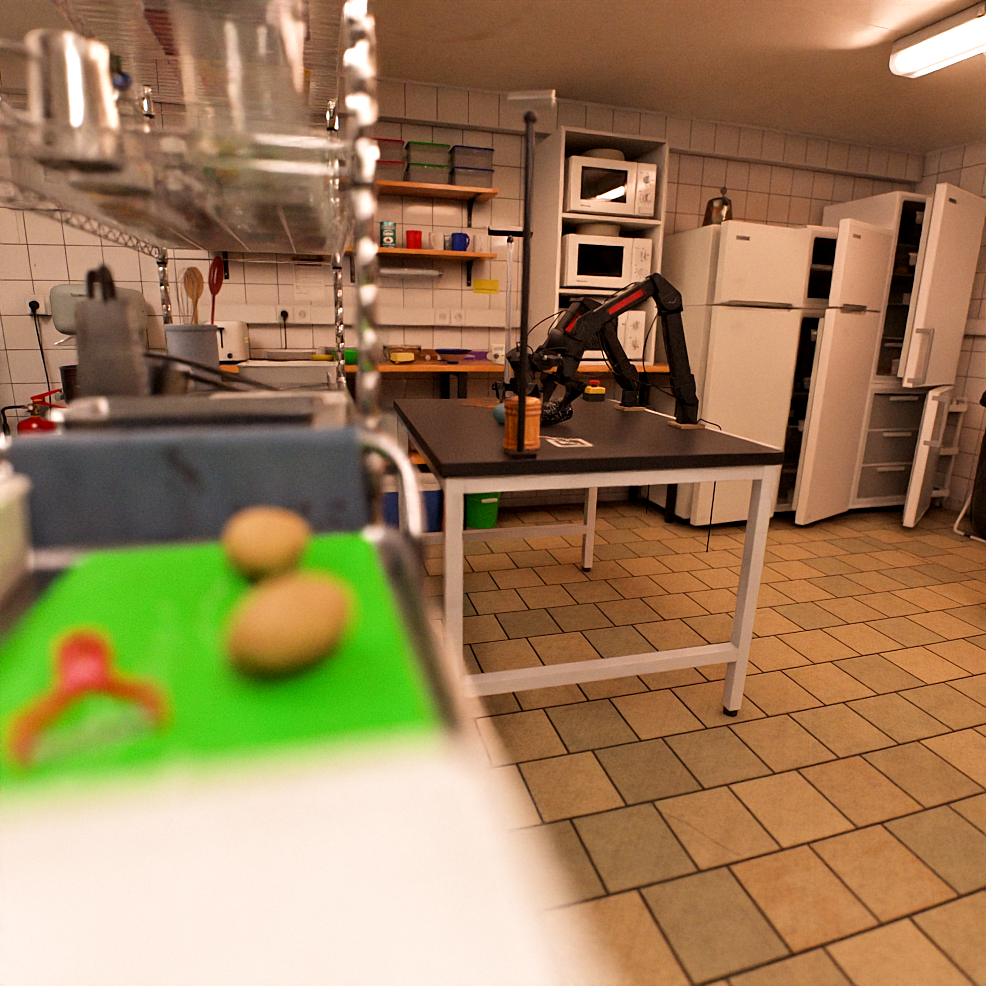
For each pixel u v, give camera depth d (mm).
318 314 3089
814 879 1209
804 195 3690
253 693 338
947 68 2520
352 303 3167
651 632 2219
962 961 1035
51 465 588
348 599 374
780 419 3322
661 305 1764
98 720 310
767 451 1524
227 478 638
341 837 149
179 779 272
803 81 2755
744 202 3598
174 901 130
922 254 3137
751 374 3172
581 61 2640
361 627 416
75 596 449
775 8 2120
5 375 2828
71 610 427
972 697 1832
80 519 608
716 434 1753
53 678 345
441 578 2653
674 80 2813
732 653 1673
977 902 1149
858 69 2591
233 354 2745
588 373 3618
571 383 1787
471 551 2976
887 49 2385
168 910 128
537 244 3218
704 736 1651
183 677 351
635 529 3349
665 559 2923
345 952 120
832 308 3302
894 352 3884
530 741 1621
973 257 3328
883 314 3355
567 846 1288
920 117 3127
